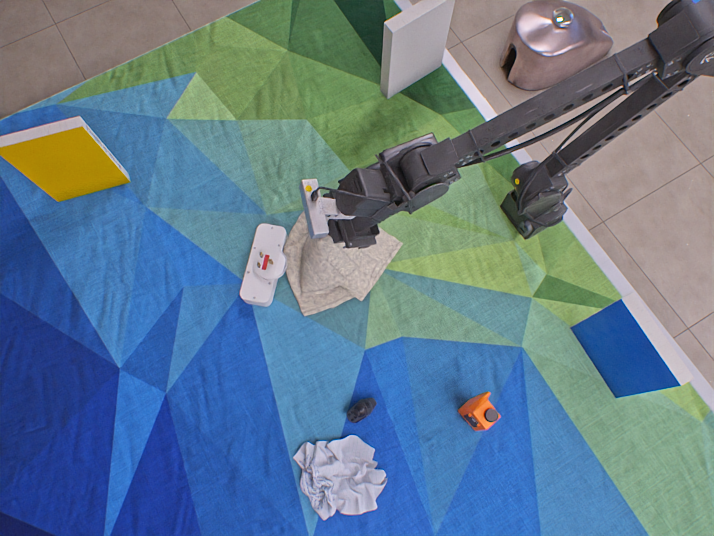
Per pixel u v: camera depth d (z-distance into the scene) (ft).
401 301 3.836
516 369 3.697
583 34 6.553
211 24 4.533
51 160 3.600
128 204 4.050
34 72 7.159
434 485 3.478
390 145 4.204
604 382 3.674
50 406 3.618
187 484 3.477
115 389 3.651
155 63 4.418
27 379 3.670
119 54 7.248
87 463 3.513
